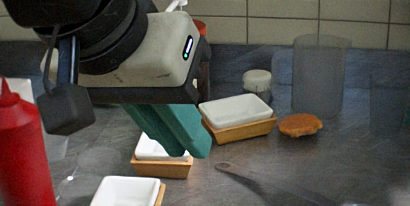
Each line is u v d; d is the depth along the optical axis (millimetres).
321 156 945
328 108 1107
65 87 304
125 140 1018
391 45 1140
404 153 939
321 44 1167
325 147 972
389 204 810
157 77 362
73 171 927
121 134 1039
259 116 991
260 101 1034
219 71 1228
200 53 386
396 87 1172
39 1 315
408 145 963
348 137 1000
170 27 364
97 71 361
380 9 1111
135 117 445
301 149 969
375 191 843
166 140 469
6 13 1258
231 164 927
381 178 874
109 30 340
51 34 333
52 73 394
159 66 352
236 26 1182
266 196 848
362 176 883
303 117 1016
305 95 1164
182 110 436
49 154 978
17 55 1296
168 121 435
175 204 838
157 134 462
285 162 934
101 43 344
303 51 1175
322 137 1004
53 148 997
